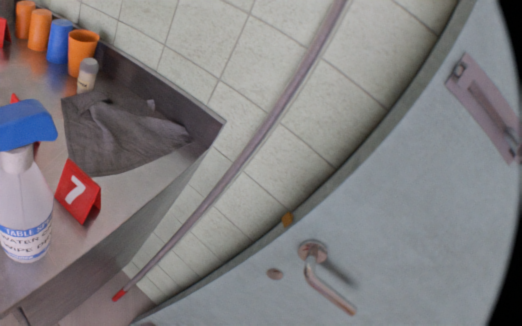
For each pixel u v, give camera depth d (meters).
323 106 0.372
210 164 0.628
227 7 0.436
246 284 0.459
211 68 0.522
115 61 0.695
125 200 0.471
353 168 0.246
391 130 0.190
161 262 0.970
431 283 0.175
